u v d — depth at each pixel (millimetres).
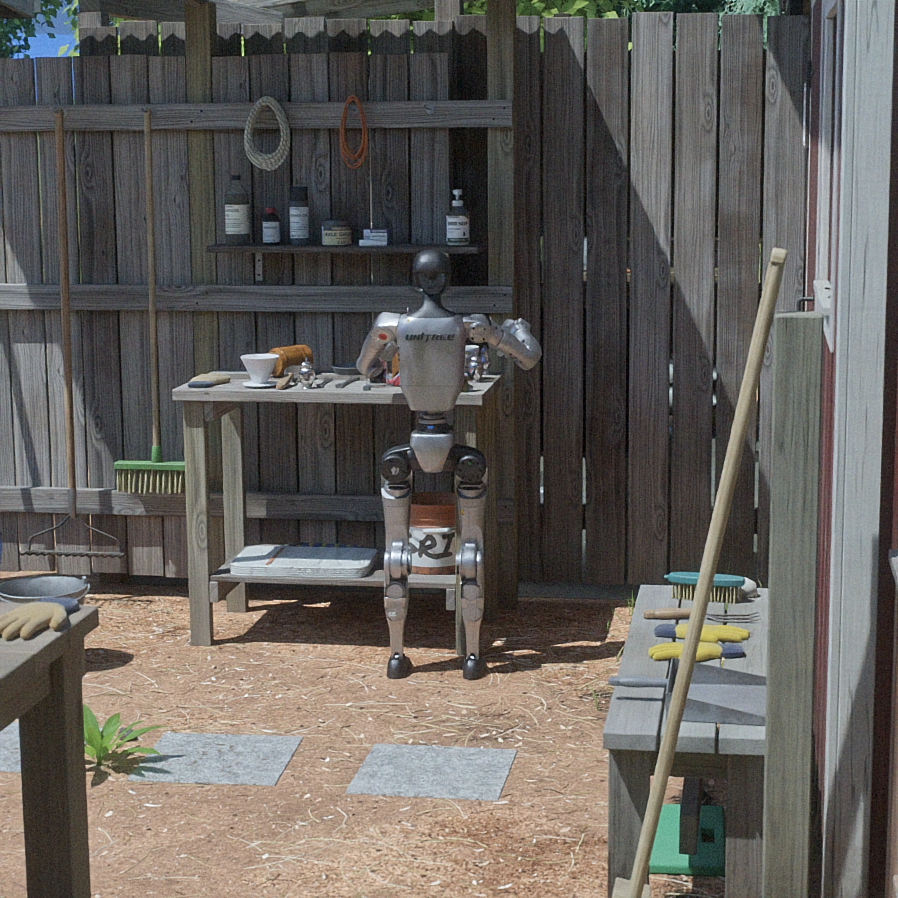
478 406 6506
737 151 6556
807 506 3539
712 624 4824
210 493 6844
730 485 3587
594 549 6868
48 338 6885
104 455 6925
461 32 6637
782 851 3657
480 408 6506
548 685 5857
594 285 6710
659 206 6629
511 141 6502
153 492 6877
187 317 6789
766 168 6550
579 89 6606
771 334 6641
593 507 6843
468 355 6301
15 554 7045
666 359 6714
